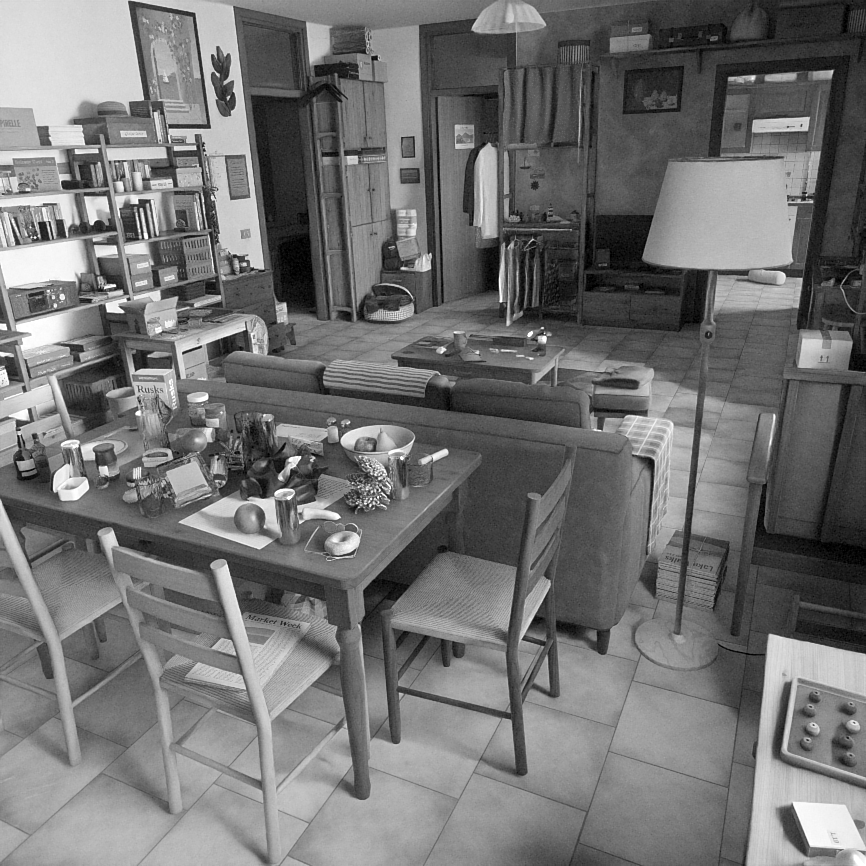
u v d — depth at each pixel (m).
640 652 2.550
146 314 4.899
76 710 2.384
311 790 2.055
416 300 7.718
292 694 1.781
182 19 5.401
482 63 8.017
